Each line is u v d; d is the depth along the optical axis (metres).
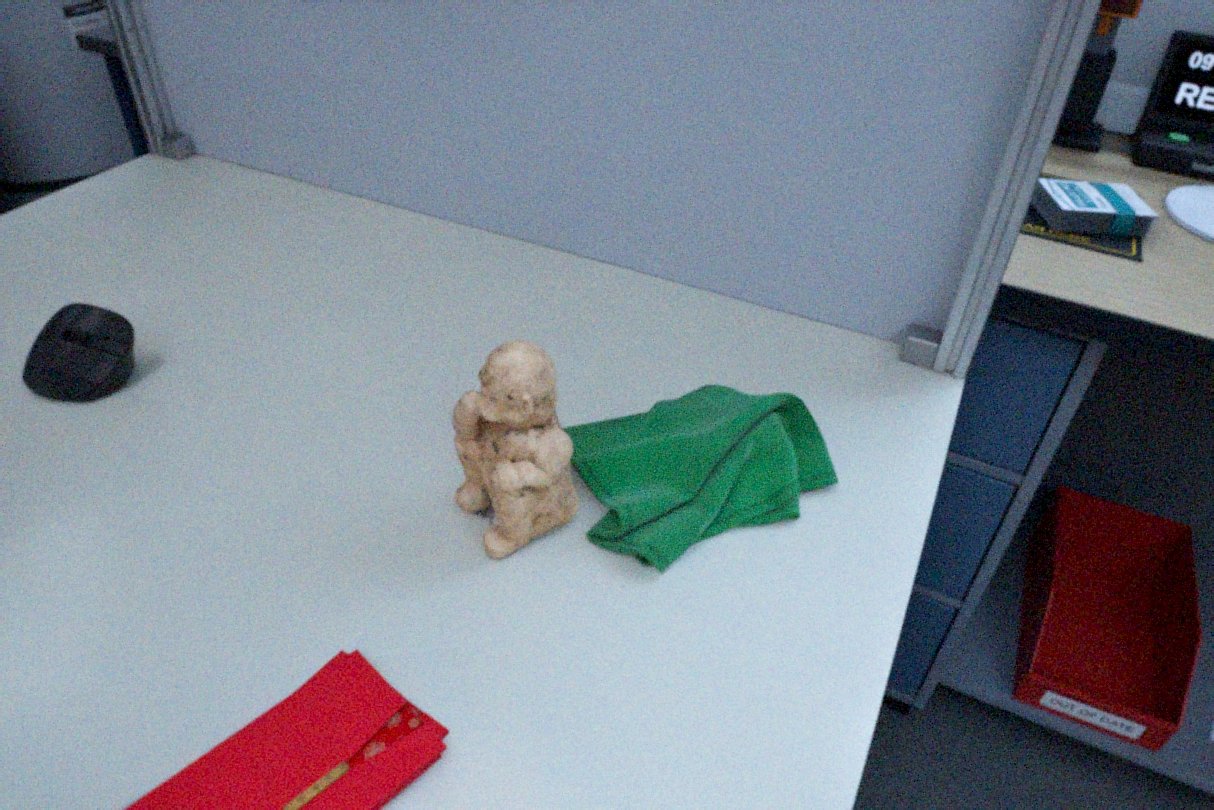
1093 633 1.304
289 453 0.627
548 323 0.780
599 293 0.825
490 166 0.873
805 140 0.703
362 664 0.470
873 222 0.716
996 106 0.619
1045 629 1.309
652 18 0.703
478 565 0.547
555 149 0.824
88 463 0.611
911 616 1.161
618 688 0.477
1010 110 0.616
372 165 0.950
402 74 0.857
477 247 0.894
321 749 0.427
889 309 0.755
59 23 1.594
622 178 0.807
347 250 0.882
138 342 0.737
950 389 0.716
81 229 0.908
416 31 0.819
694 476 0.579
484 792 0.426
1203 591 1.381
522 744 0.448
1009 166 0.611
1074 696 1.155
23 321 0.759
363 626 0.505
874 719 0.465
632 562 0.553
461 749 0.445
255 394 0.683
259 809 0.401
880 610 0.526
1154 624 1.307
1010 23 0.583
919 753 1.309
